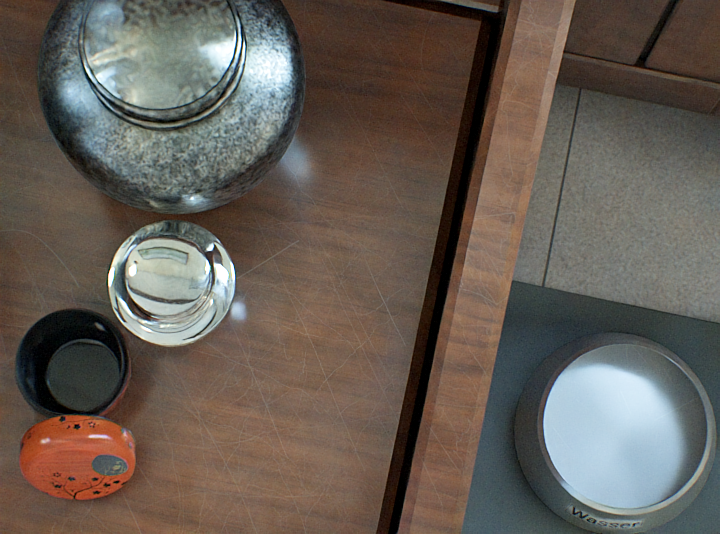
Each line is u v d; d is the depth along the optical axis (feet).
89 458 3.036
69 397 3.225
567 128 4.932
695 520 4.683
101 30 2.810
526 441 4.631
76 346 3.246
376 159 3.355
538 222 4.871
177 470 3.217
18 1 3.410
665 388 4.746
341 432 3.239
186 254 2.957
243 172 2.936
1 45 3.390
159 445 3.227
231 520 3.199
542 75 3.038
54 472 3.063
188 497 3.207
